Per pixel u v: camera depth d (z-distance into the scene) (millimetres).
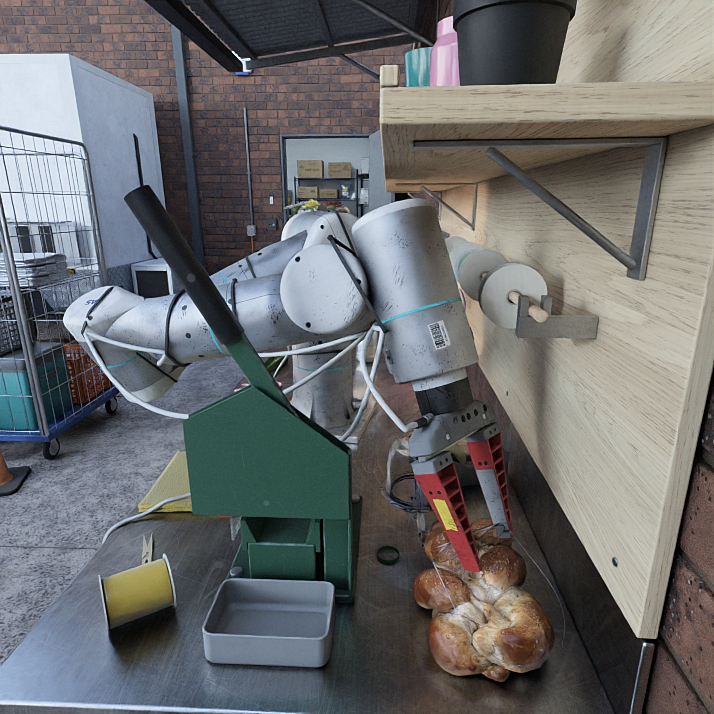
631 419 431
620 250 415
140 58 5663
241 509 553
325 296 551
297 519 629
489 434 599
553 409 629
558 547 626
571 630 559
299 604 583
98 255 3163
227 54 3418
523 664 483
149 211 462
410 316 531
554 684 497
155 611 574
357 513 748
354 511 753
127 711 477
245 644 506
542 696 485
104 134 4597
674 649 407
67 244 4393
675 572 405
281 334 684
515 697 484
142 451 2893
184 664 519
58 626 567
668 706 415
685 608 392
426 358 529
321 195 9051
